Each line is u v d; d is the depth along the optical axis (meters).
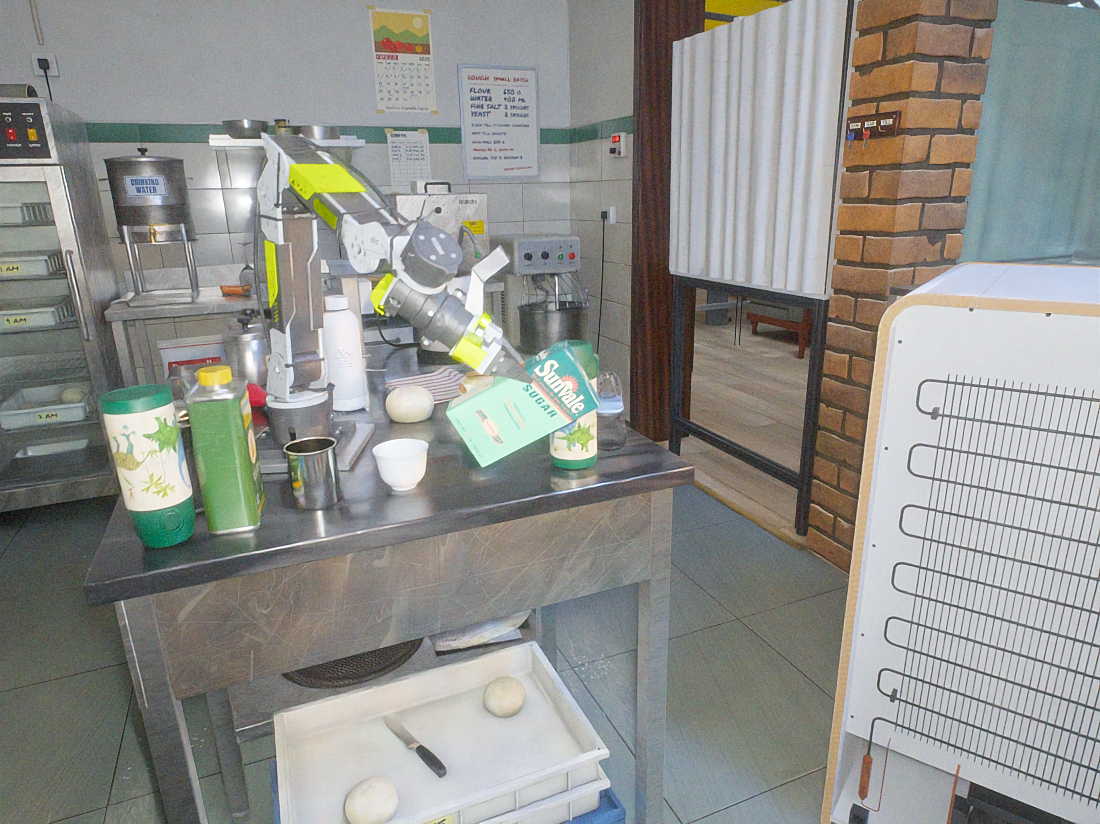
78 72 3.012
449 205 3.198
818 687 1.874
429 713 1.485
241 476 0.869
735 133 2.671
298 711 1.409
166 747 0.885
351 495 0.992
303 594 0.900
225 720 1.424
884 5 1.976
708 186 2.865
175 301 2.849
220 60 3.200
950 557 1.200
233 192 3.355
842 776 1.490
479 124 3.704
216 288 3.326
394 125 3.554
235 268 3.412
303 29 3.294
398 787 1.302
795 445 3.622
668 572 1.134
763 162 2.538
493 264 0.830
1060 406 1.069
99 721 1.812
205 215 3.335
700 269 2.992
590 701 1.842
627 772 1.615
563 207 4.023
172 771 0.896
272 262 1.017
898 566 1.277
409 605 0.965
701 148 2.867
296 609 0.902
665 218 3.377
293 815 1.242
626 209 3.450
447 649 1.674
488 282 3.314
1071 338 1.040
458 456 1.130
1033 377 1.080
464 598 0.996
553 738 1.410
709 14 8.278
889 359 1.177
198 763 1.669
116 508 0.967
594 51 3.539
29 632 2.193
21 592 2.420
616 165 3.480
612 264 3.661
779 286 2.554
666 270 3.456
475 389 0.906
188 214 3.054
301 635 0.914
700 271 2.995
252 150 3.339
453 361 1.726
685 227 3.040
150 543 0.843
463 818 1.209
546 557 1.032
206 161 3.278
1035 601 1.159
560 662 1.996
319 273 1.056
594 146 3.664
